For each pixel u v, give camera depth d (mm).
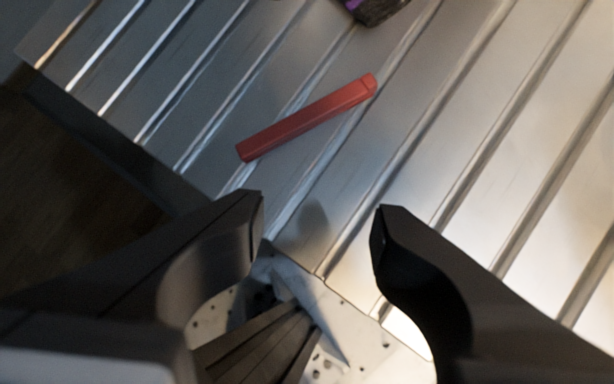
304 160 233
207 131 253
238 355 216
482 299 72
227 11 272
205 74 261
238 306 457
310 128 233
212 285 92
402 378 417
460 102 226
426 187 216
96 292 63
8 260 1074
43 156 1146
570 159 213
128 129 260
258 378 196
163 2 284
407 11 248
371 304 205
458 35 237
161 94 263
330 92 242
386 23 248
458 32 238
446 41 238
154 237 81
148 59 276
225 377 168
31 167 1143
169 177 1058
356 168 226
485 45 234
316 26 256
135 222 1039
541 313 69
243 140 230
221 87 256
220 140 246
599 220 197
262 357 222
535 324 66
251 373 193
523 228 213
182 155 248
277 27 261
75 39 289
